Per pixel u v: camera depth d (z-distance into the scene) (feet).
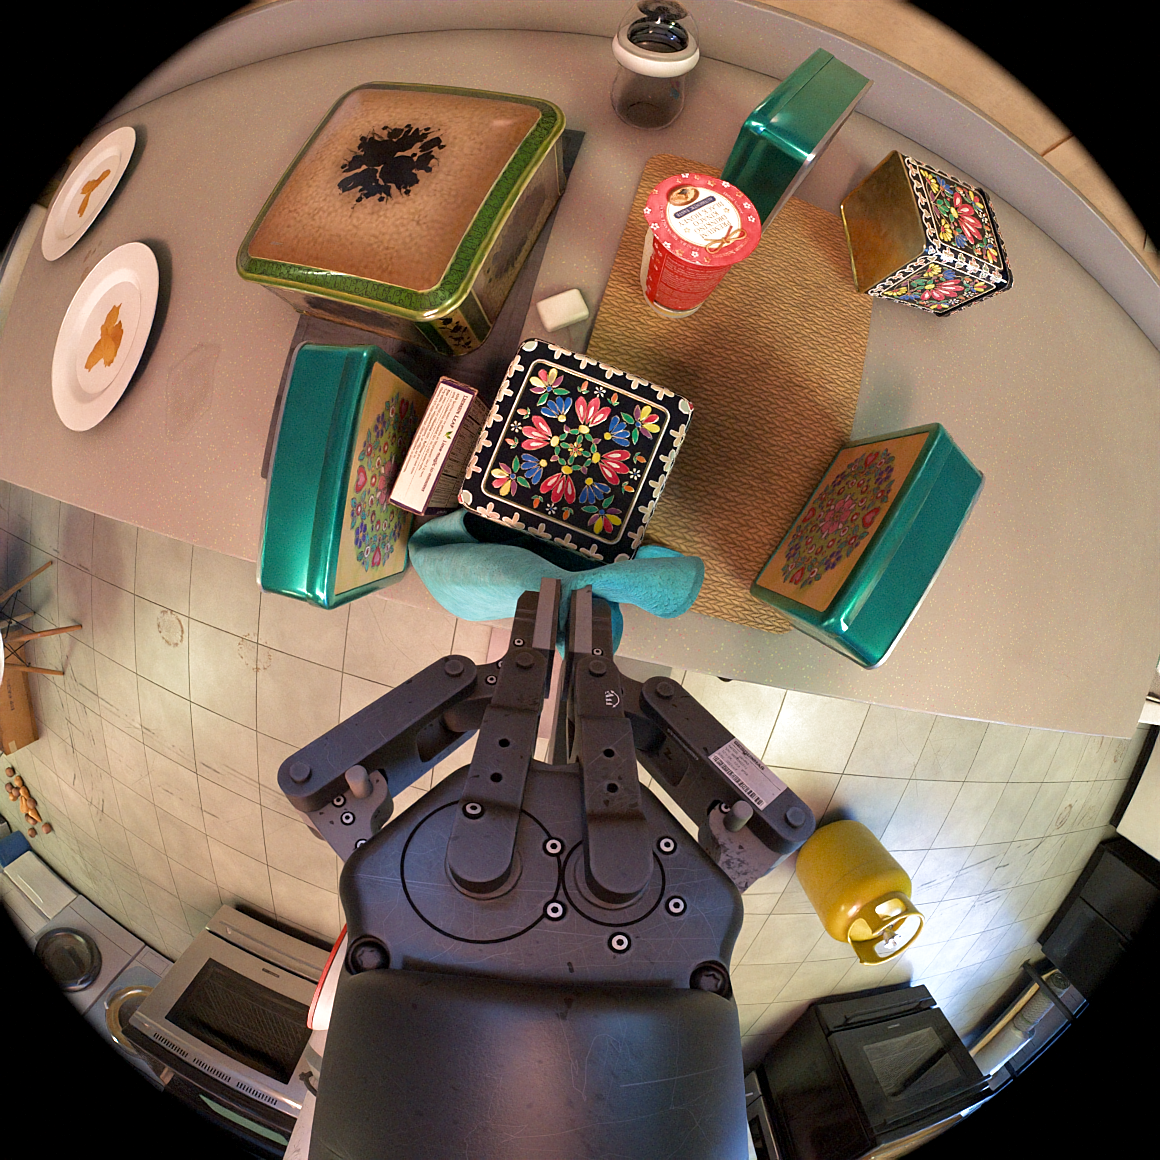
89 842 4.956
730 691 4.385
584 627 0.473
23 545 4.191
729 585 1.199
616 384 0.788
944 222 0.741
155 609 4.304
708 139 1.026
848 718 4.435
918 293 0.976
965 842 4.746
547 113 0.768
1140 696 1.287
